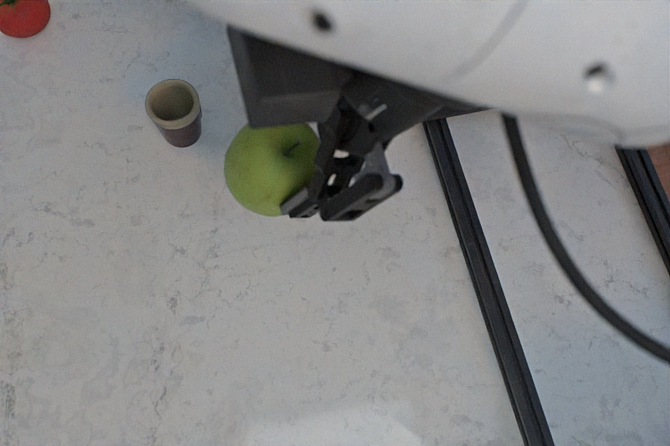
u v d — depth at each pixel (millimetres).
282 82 331
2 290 592
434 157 656
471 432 567
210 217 628
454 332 599
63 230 616
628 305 617
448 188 631
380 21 182
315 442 558
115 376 569
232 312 595
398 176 404
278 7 179
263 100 325
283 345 586
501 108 229
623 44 192
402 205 643
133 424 556
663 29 191
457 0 177
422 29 184
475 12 180
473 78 204
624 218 649
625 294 620
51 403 559
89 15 706
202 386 570
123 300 594
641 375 593
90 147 649
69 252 608
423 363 587
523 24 184
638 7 185
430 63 198
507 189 655
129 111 666
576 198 655
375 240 628
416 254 625
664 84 204
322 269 614
